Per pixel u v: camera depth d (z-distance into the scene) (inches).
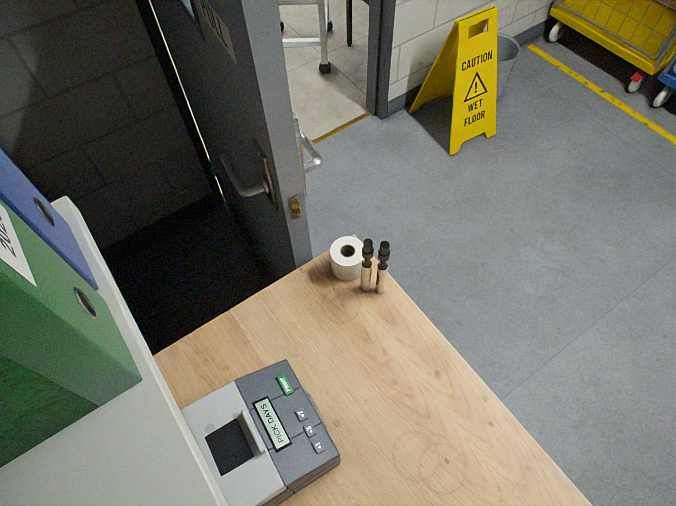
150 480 10.67
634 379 67.00
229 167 36.23
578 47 107.09
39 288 8.28
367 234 81.37
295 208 34.82
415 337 33.93
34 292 7.91
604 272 76.25
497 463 29.39
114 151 64.96
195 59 42.06
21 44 49.38
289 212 35.53
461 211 83.46
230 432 25.76
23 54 50.14
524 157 89.84
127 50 56.28
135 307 75.06
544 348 69.76
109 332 11.35
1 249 7.56
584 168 88.01
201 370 33.04
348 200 85.42
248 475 24.67
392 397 31.71
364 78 103.27
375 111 96.25
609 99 97.72
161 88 62.41
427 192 85.93
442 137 93.19
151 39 56.88
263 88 25.66
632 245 78.83
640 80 95.40
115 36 54.34
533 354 69.32
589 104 97.11
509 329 71.48
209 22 29.57
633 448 62.21
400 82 91.42
